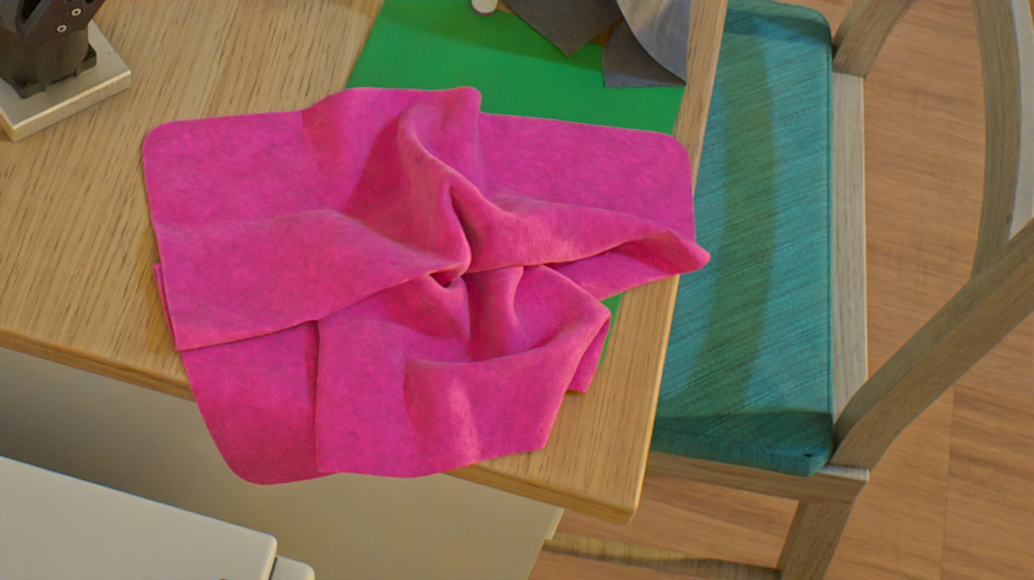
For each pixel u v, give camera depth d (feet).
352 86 4.229
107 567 3.483
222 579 3.463
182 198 4.004
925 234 7.170
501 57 4.320
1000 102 4.845
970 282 4.518
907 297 6.997
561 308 3.892
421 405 3.755
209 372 3.785
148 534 3.528
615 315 3.956
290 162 4.093
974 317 4.486
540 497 3.772
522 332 3.837
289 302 3.854
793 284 5.258
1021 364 6.881
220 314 3.839
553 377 3.768
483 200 3.864
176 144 4.093
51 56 3.992
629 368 3.897
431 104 4.182
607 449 3.785
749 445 4.976
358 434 3.728
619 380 3.878
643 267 4.028
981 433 6.698
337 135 4.087
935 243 7.151
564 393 3.848
